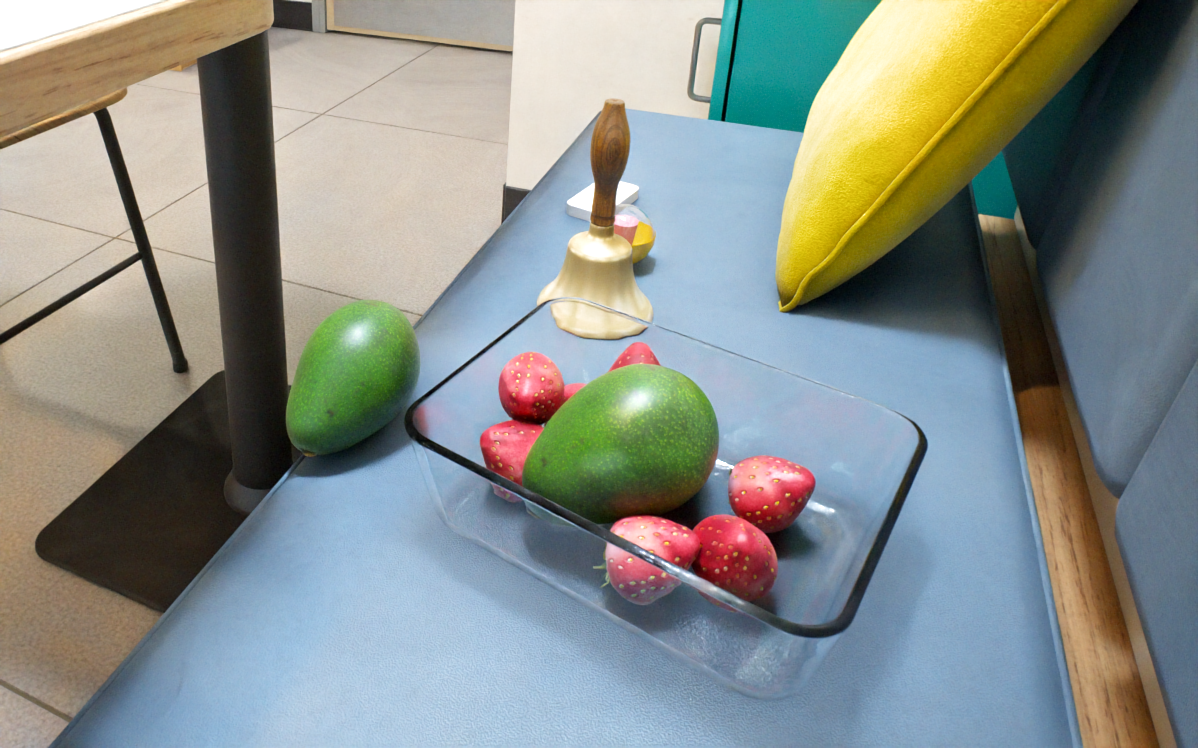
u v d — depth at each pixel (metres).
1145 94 0.557
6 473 1.205
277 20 3.359
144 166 2.160
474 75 2.800
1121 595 0.521
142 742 0.376
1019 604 0.436
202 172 2.124
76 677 0.930
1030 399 0.693
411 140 2.301
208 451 1.217
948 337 0.641
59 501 1.157
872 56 0.679
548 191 0.873
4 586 1.036
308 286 1.645
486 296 0.697
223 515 1.111
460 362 0.618
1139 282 0.490
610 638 0.419
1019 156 0.813
